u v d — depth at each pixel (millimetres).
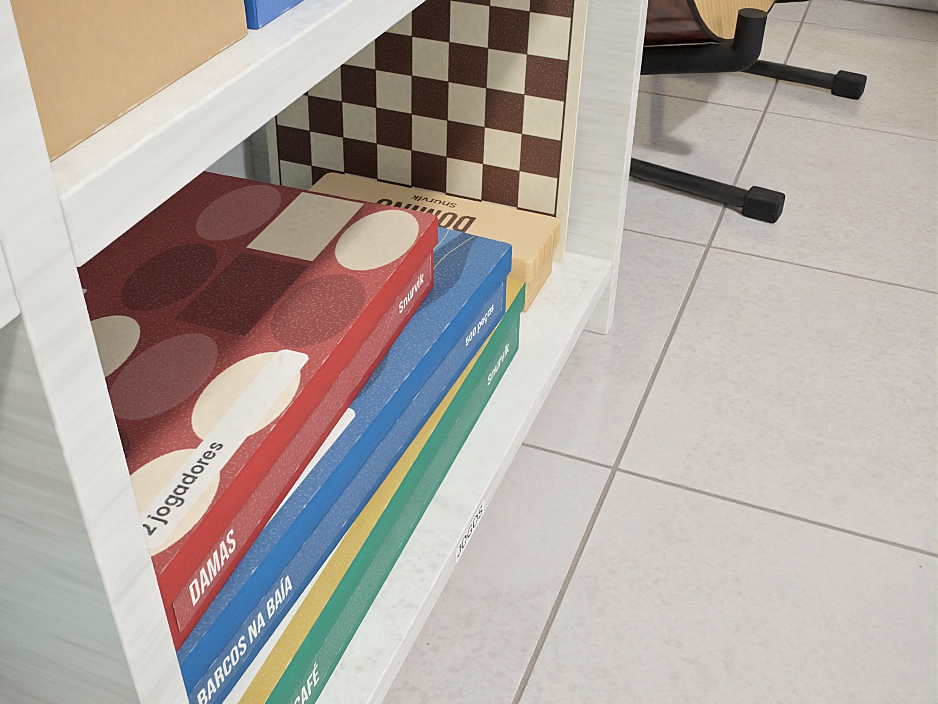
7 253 209
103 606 276
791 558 656
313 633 459
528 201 777
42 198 214
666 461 725
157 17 255
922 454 732
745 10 954
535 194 772
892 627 614
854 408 772
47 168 214
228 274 507
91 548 261
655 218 990
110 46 241
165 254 521
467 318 575
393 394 507
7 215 206
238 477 397
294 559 453
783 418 762
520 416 654
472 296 574
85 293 493
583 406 771
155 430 417
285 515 442
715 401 777
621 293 889
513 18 710
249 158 867
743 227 978
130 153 238
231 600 406
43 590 283
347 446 477
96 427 249
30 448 245
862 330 850
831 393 785
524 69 726
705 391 786
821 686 581
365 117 793
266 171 876
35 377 229
